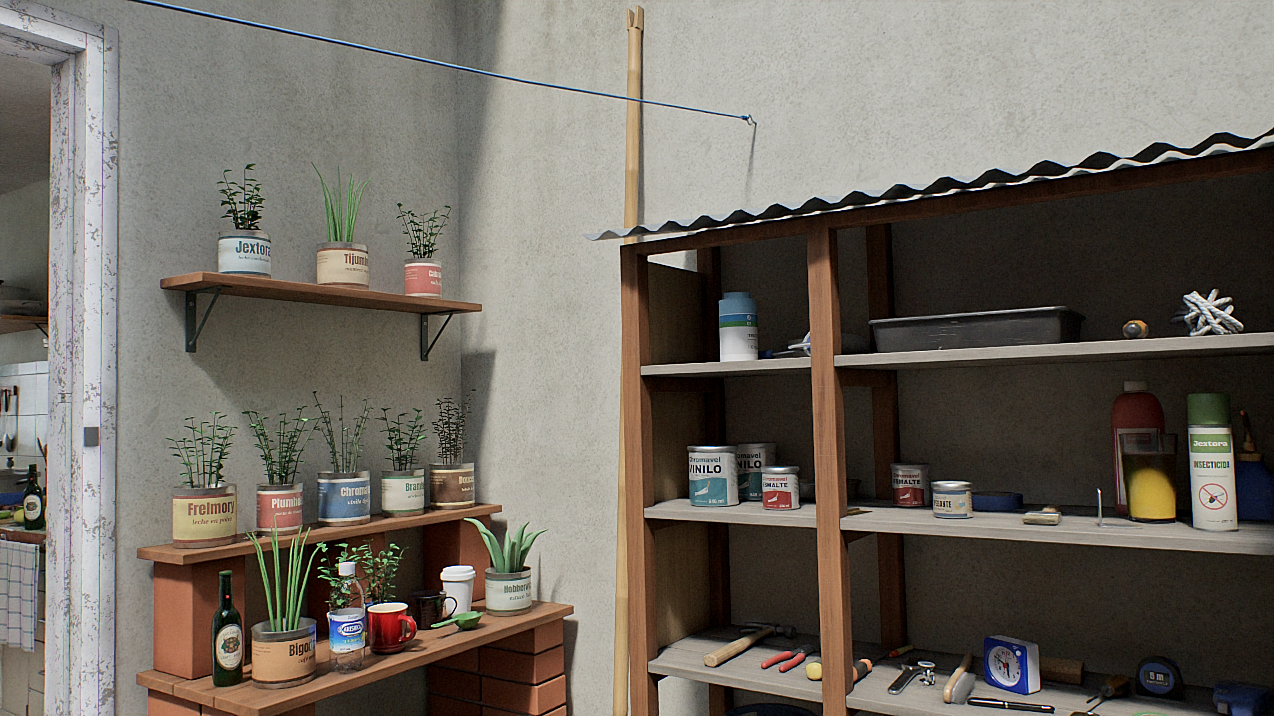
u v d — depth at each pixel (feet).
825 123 6.754
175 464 6.408
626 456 6.169
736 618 7.051
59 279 6.057
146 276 6.301
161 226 6.408
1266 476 4.827
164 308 6.397
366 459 7.825
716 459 6.060
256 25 3.395
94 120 6.047
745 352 6.013
